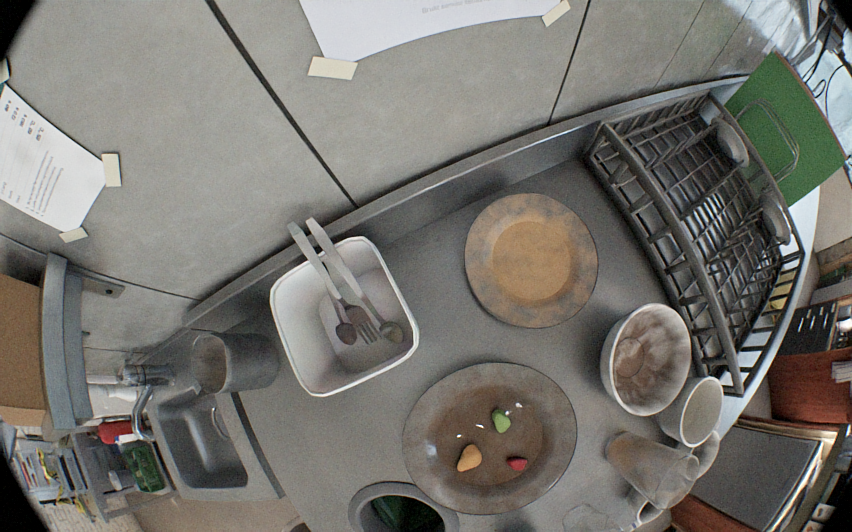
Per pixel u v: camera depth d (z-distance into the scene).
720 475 0.516
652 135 0.423
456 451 0.301
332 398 0.340
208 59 0.095
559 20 0.174
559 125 0.333
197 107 0.117
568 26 0.183
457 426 0.312
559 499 0.265
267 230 0.277
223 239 0.245
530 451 0.291
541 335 0.343
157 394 0.367
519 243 0.360
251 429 0.362
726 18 0.153
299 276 0.299
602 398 0.306
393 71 0.179
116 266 0.156
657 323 0.299
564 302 0.322
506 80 0.236
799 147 0.216
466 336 0.352
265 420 0.332
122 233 0.140
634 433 0.281
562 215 0.354
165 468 0.980
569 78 0.262
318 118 0.188
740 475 0.397
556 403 0.294
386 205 0.317
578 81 0.272
